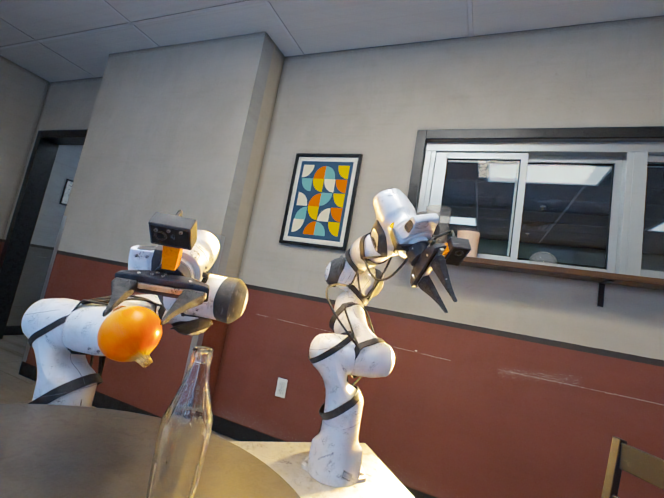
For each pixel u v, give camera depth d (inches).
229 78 100.50
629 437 63.30
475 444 71.60
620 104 73.56
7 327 149.14
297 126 102.07
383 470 42.31
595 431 65.16
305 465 39.53
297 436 85.12
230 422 92.04
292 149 101.20
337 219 91.45
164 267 23.62
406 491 38.48
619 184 73.91
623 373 65.26
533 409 69.19
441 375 76.23
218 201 93.59
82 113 140.92
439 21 85.16
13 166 145.15
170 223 22.48
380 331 82.65
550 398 68.53
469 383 74.02
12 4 106.09
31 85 147.67
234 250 96.87
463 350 75.59
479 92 84.74
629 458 33.76
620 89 74.07
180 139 103.04
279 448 43.34
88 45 120.62
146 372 91.64
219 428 92.87
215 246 29.92
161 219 22.56
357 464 38.68
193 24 101.16
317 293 90.16
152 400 89.30
